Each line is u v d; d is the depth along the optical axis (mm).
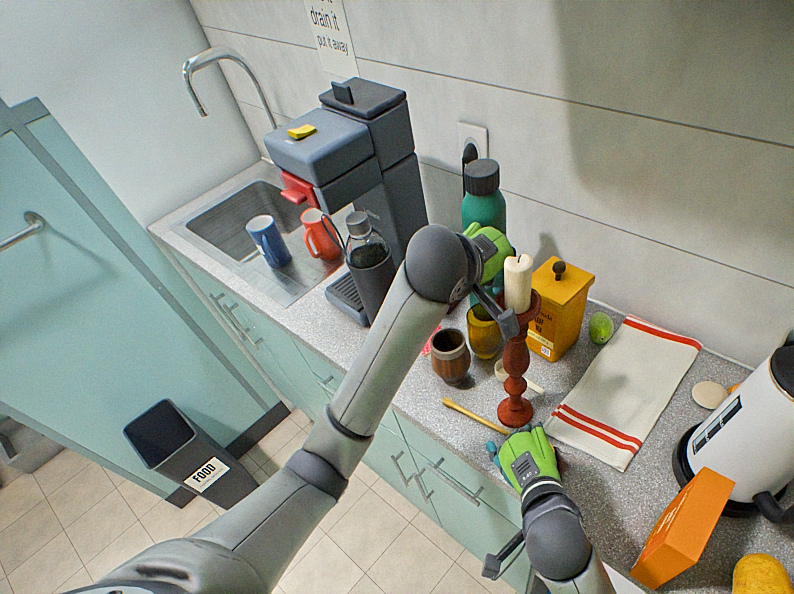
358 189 666
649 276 702
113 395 1340
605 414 677
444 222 955
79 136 994
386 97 632
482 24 601
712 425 527
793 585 518
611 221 679
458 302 858
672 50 482
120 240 1152
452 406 709
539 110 632
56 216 1032
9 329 1070
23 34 859
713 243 598
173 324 1372
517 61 604
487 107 686
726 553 547
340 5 737
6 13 831
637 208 636
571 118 609
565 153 652
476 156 753
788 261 551
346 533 1630
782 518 478
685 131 527
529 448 457
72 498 1867
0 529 1823
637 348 742
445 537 1576
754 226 549
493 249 469
